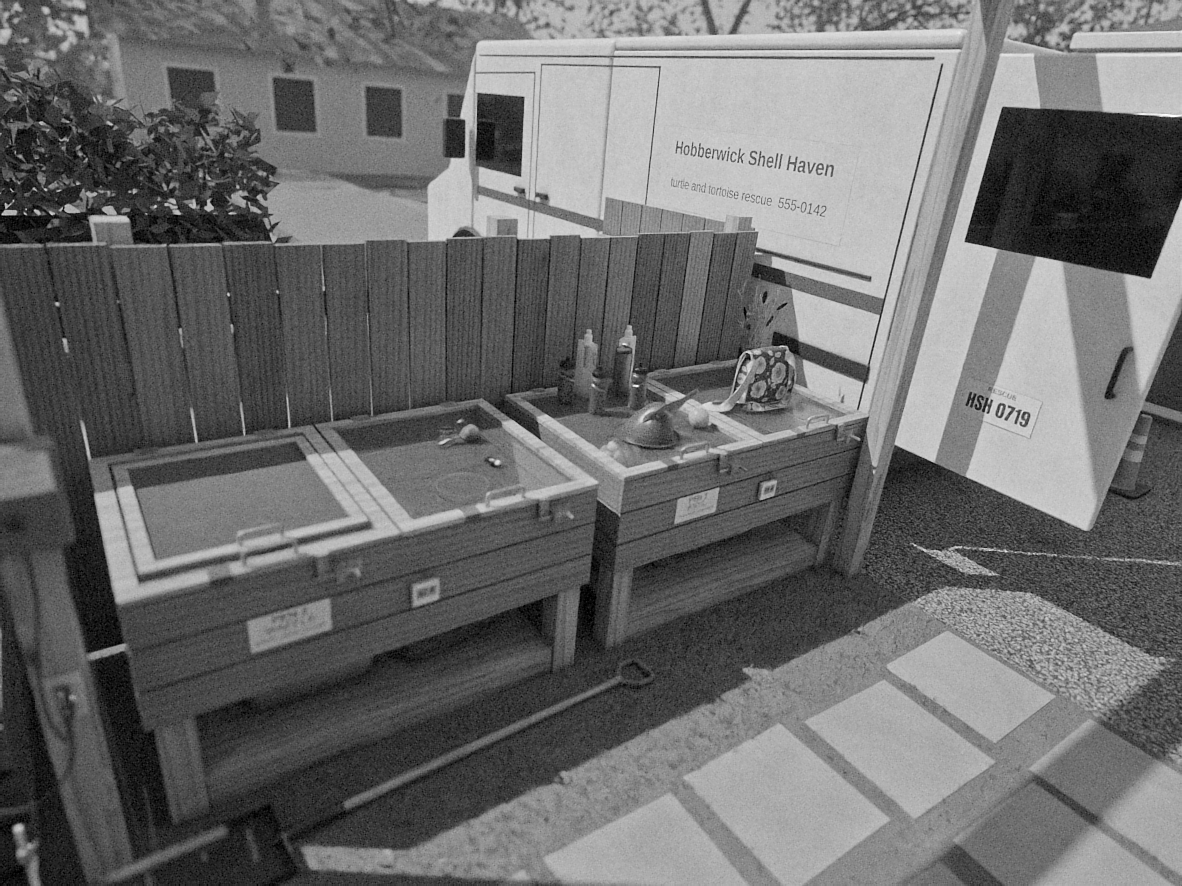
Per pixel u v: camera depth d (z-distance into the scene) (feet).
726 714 8.271
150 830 6.454
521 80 17.272
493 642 8.453
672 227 13.228
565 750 7.621
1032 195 8.985
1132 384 8.455
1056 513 9.365
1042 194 8.892
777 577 10.691
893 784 7.570
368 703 7.463
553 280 9.789
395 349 8.882
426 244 8.613
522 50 17.030
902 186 10.143
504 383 9.957
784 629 9.749
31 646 4.850
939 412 10.439
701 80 12.770
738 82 12.128
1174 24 16.873
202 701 6.102
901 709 8.565
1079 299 8.757
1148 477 15.402
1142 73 7.919
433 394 9.404
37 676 4.604
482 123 19.051
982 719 8.531
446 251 8.808
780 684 8.787
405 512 6.901
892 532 12.364
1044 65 8.665
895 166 10.177
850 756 7.858
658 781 7.367
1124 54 8.031
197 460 7.523
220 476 7.264
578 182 16.141
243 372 7.985
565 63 15.801
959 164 8.671
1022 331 9.343
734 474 9.040
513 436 8.763
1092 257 8.568
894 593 10.730
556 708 8.003
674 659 8.955
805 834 6.949
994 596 10.877
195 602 5.750
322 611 6.421
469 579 7.250
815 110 11.047
